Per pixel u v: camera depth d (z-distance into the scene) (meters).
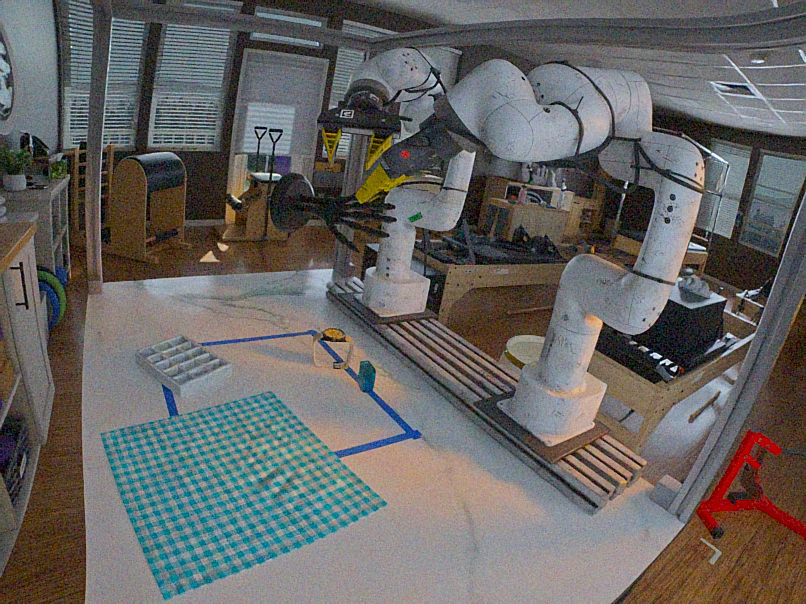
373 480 0.609
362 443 0.683
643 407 1.935
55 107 3.406
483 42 0.872
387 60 0.697
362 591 0.430
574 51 5.219
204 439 0.614
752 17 0.438
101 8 0.775
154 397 0.677
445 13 4.791
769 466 2.055
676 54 3.925
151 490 0.493
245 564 0.431
